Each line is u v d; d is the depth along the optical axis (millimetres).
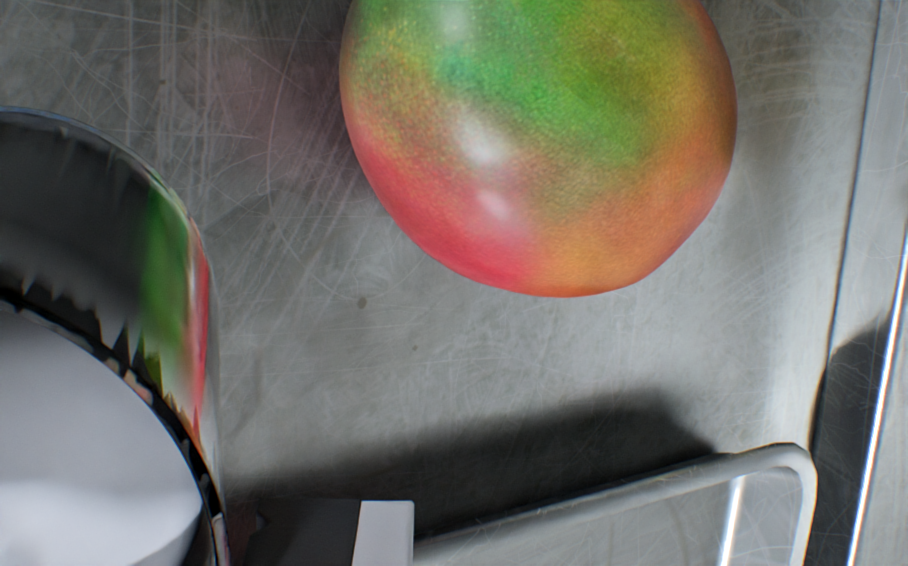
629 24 415
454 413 531
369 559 146
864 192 607
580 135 409
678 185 431
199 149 443
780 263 601
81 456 152
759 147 574
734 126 450
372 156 423
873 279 611
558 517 531
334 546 149
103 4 412
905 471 643
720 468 572
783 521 615
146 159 435
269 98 451
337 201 476
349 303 491
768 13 554
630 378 574
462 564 556
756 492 621
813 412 644
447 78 402
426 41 403
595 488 571
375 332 501
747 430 623
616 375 570
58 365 149
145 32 422
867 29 587
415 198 424
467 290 517
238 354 474
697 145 432
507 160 408
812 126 587
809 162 592
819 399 643
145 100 429
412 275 502
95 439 151
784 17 559
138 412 151
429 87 404
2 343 147
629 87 413
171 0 423
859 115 600
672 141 424
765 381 619
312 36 452
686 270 573
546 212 418
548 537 576
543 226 421
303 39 451
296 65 452
